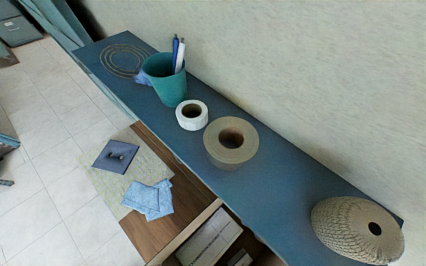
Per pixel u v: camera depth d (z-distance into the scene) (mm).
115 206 701
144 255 618
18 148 1642
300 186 266
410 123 160
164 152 838
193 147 298
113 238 1272
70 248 1233
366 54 149
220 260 612
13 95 2001
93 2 552
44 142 1683
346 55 160
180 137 308
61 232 1284
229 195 256
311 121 244
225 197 255
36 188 1449
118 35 482
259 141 308
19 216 1334
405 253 296
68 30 664
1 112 1865
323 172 280
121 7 430
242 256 554
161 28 362
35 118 1834
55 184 1470
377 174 225
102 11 549
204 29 271
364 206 186
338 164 264
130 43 462
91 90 2076
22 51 2453
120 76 388
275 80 240
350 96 182
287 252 220
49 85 2103
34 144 1669
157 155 829
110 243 1255
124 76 391
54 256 1206
